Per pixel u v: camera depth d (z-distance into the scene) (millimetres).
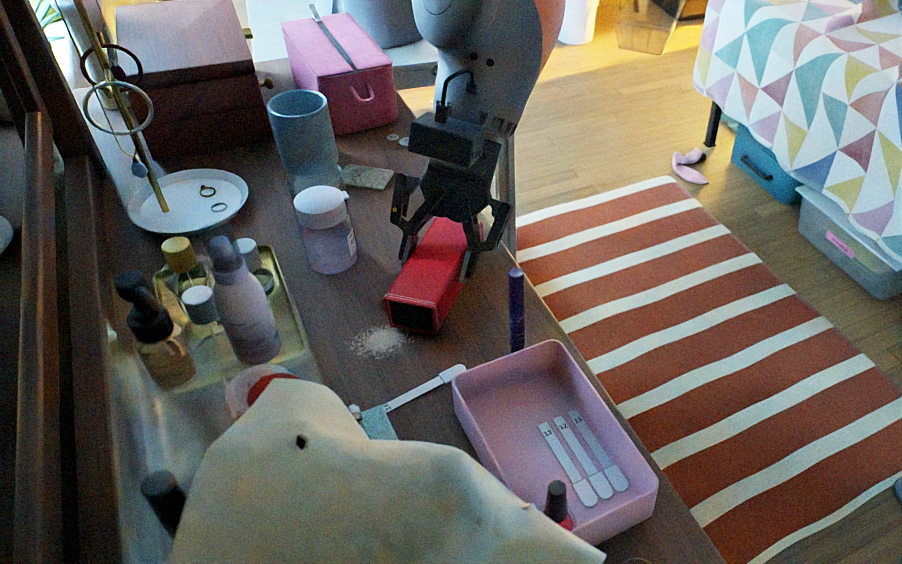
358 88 1059
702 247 2280
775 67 2180
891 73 1933
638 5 3647
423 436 703
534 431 712
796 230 2394
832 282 2209
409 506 514
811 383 1889
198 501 452
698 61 2491
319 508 482
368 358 772
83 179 894
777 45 2147
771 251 2301
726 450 1713
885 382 1911
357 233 924
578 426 718
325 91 1039
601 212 2378
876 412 1832
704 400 1821
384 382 749
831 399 1853
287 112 1004
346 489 489
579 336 1955
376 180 1003
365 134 1100
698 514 1583
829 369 1931
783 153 2231
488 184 827
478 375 716
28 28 826
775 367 1922
